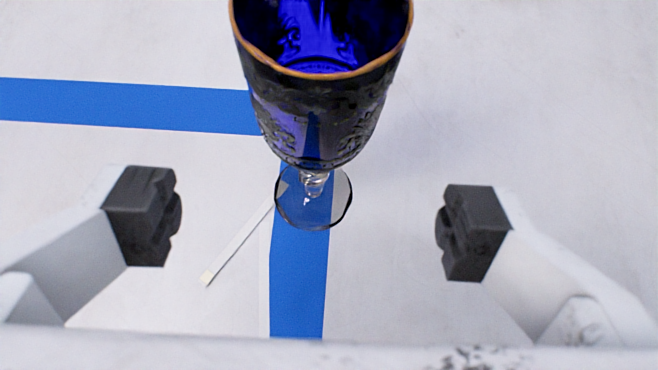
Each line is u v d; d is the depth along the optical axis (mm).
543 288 76
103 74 282
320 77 100
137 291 231
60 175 255
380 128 270
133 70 284
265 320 226
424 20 303
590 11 310
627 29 304
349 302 231
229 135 267
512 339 225
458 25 302
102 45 291
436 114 275
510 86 284
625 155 266
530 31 301
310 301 230
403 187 256
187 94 277
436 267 238
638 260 241
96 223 76
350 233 245
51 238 69
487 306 231
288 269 237
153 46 291
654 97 283
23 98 275
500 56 293
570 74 288
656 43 300
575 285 70
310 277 235
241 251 240
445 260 93
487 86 283
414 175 259
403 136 268
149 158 260
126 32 295
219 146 264
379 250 242
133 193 81
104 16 301
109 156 260
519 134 270
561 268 72
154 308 228
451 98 279
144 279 234
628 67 291
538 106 278
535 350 51
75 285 77
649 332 62
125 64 286
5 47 290
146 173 86
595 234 247
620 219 250
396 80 284
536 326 80
